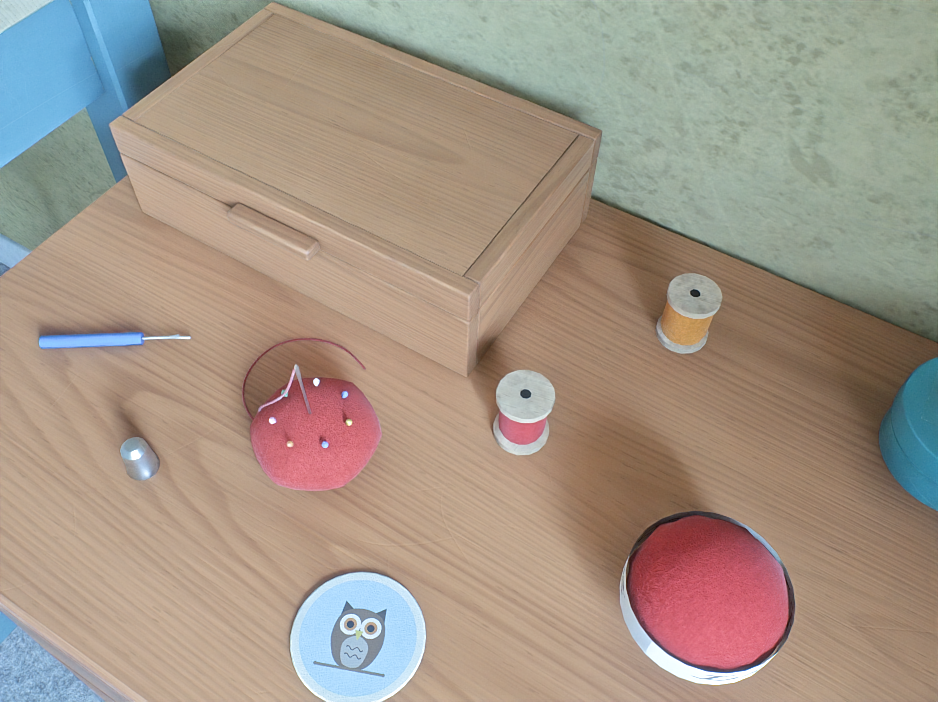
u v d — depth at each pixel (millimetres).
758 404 511
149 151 531
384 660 417
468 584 443
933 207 486
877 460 490
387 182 509
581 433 497
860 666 422
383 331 532
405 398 509
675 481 480
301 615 430
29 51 625
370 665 416
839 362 531
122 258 570
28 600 434
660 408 508
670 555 395
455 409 505
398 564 449
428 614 433
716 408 509
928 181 477
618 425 501
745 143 522
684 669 386
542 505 470
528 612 435
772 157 519
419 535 458
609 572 448
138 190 575
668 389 516
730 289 564
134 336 523
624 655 423
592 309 552
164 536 455
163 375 516
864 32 440
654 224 606
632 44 516
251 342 531
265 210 507
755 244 571
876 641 430
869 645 428
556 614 435
